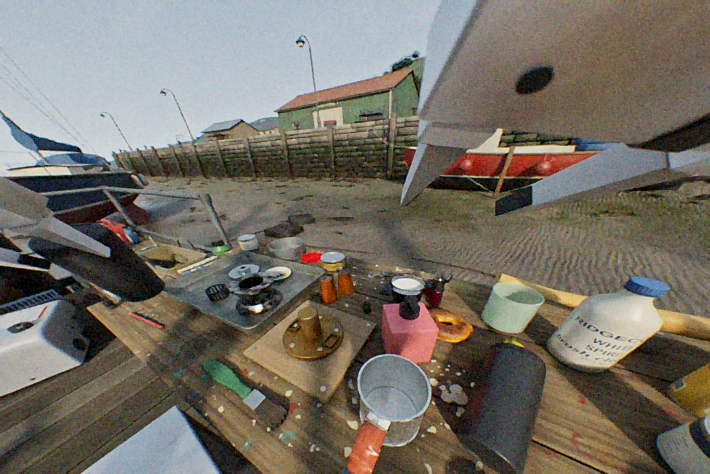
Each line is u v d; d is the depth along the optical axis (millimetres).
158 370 410
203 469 263
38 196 209
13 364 999
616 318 306
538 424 305
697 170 77
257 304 542
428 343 363
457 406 335
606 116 53
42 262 274
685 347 409
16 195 191
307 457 282
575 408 322
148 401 985
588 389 346
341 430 308
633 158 92
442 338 439
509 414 268
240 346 455
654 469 258
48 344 1046
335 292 574
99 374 1124
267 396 357
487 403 284
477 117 58
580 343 352
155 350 455
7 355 975
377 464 273
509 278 490
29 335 1017
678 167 78
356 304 568
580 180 113
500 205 167
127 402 985
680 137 56
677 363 380
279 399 352
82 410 961
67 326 1207
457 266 3500
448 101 53
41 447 839
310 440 299
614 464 264
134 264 349
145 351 453
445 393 349
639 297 295
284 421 322
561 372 374
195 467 265
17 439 868
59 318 1185
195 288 667
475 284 629
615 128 57
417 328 347
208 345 461
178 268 1026
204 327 512
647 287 284
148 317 554
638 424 300
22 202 193
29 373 1047
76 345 1185
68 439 861
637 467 260
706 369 298
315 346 414
